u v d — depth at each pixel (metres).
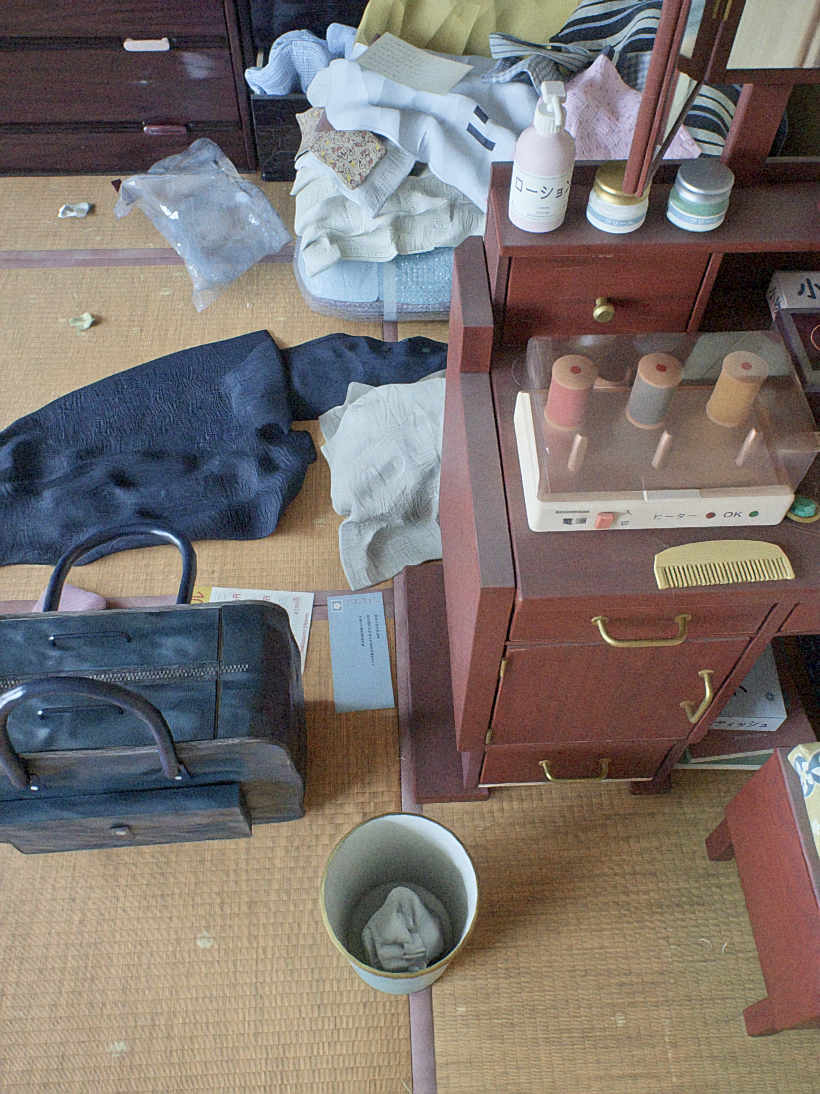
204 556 1.566
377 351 1.739
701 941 1.237
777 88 0.855
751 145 0.902
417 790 1.315
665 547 0.864
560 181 0.850
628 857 1.298
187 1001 1.188
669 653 0.962
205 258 1.990
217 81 1.988
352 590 1.531
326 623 1.497
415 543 1.585
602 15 1.782
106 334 1.859
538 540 0.866
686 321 0.986
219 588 1.529
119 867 1.280
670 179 0.943
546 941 1.235
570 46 1.745
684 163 0.885
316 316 1.896
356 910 1.248
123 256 1.991
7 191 2.111
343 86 1.711
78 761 1.072
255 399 1.684
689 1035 1.174
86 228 2.044
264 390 1.692
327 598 1.521
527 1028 1.176
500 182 0.937
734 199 0.931
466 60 1.764
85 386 1.776
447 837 1.089
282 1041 1.164
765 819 1.080
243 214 2.078
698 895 1.271
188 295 1.926
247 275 1.963
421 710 1.383
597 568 0.850
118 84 1.984
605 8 1.776
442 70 1.689
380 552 1.572
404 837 1.143
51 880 1.268
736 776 1.367
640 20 1.735
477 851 1.300
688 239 0.895
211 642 1.142
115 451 1.684
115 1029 1.169
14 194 2.106
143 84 1.986
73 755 1.058
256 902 1.257
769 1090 1.142
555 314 0.969
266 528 1.581
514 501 0.891
